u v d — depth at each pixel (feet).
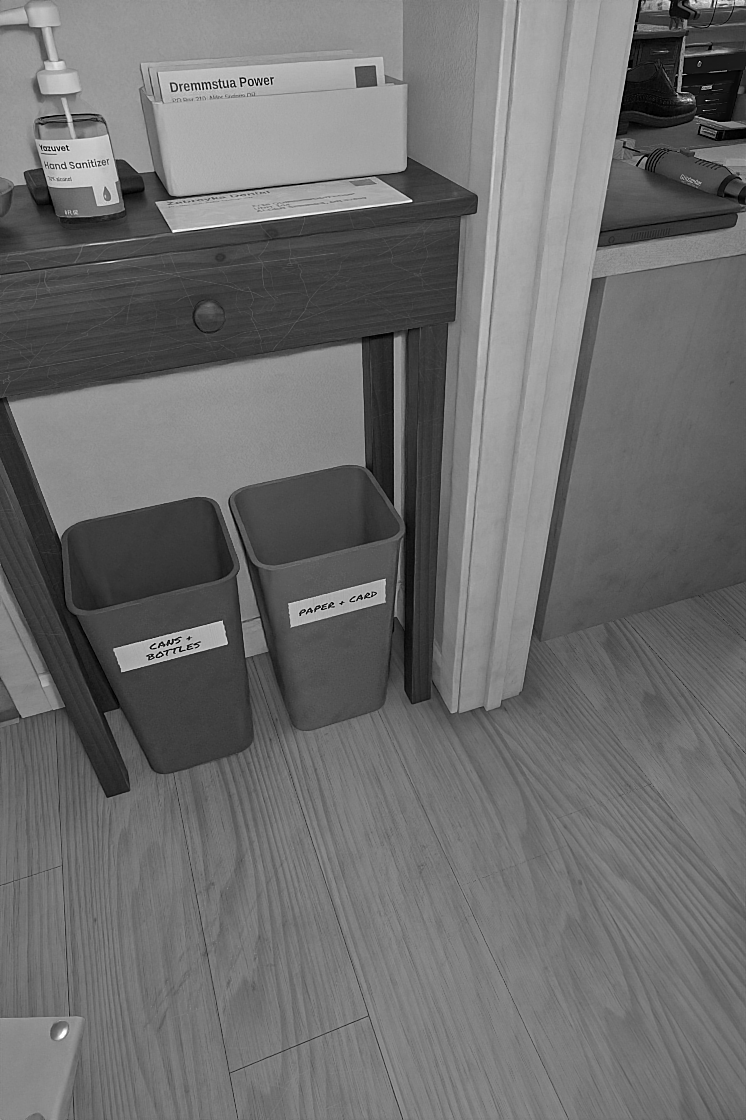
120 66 2.663
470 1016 3.091
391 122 2.637
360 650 3.879
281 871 3.584
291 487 3.842
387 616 3.783
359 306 2.650
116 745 3.831
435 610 4.234
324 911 3.434
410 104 2.991
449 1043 3.017
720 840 3.666
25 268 2.175
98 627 3.159
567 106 2.347
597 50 2.313
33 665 4.143
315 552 4.138
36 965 3.275
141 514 3.633
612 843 3.664
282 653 3.727
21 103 2.629
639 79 4.808
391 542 3.413
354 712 4.226
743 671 4.493
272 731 4.216
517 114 2.347
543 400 3.039
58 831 3.766
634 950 3.279
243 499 3.772
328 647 3.772
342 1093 2.893
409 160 2.909
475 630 3.868
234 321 2.526
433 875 3.555
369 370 3.578
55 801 3.897
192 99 2.491
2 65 2.549
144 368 2.517
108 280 2.310
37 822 3.806
